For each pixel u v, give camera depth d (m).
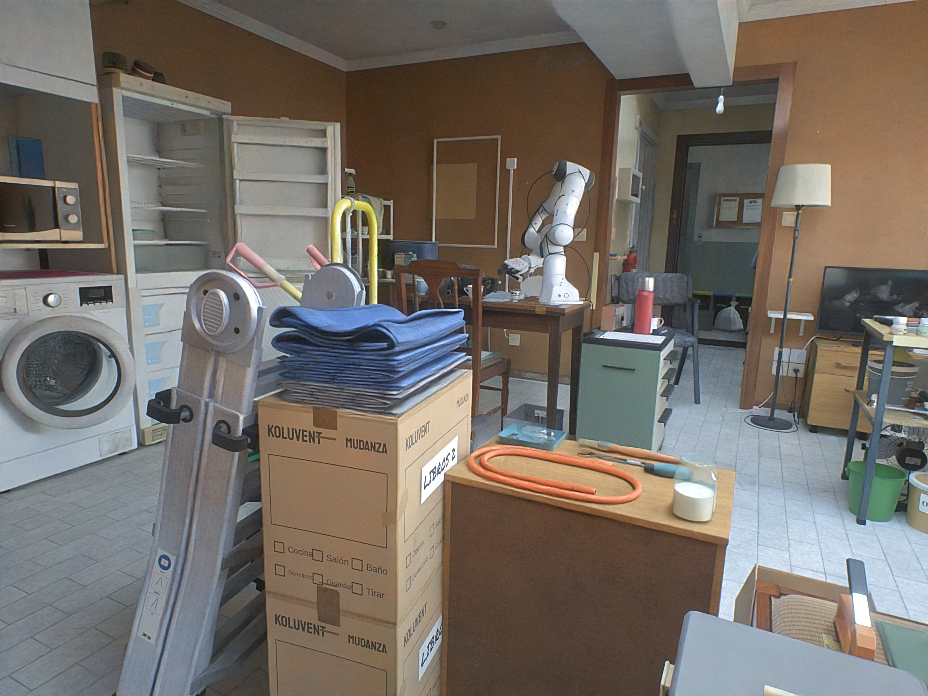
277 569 1.097
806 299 3.549
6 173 2.726
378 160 4.758
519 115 4.173
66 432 2.496
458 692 1.273
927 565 1.986
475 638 1.229
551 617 1.139
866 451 2.586
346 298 1.370
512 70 4.145
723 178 7.599
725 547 0.969
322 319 1.042
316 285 1.390
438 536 1.205
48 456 2.441
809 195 3.129
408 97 4.547
